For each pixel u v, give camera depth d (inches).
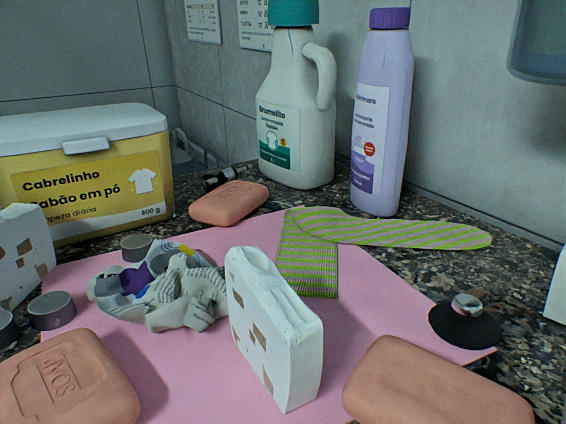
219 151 46.30
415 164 21.97
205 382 10.91
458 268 15.32
